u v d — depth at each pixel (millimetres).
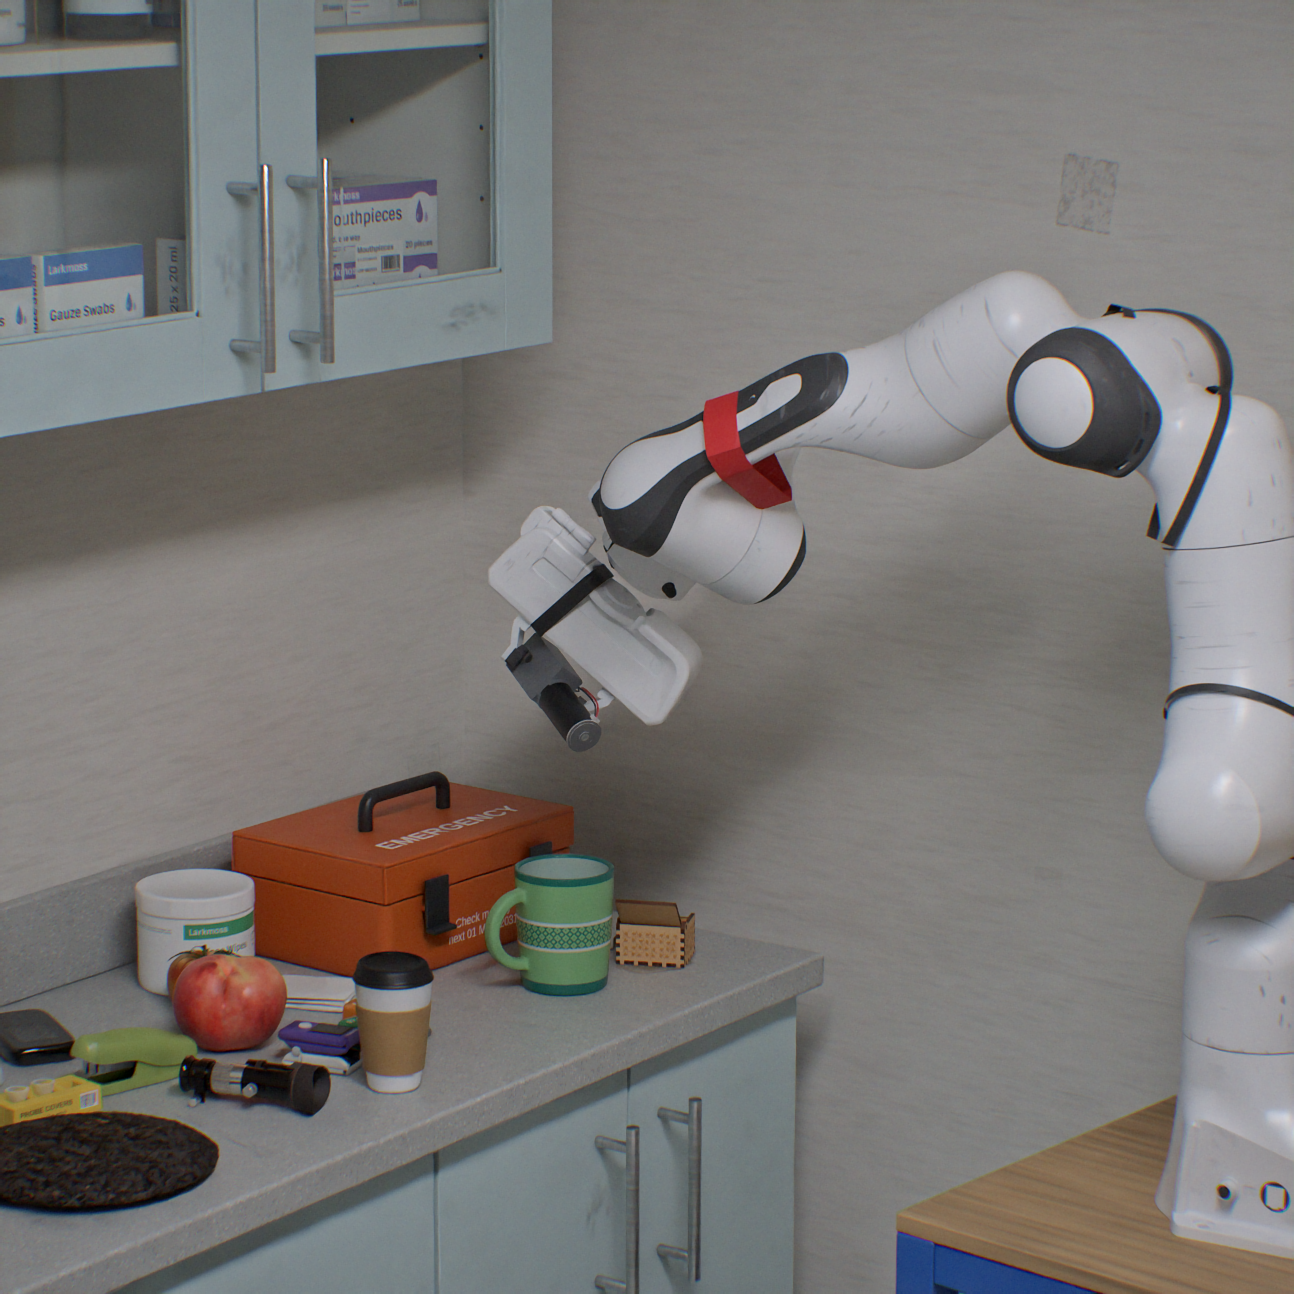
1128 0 3350
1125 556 3443
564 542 3305
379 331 3300
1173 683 2909
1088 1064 3555
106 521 3461
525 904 3427
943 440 3016
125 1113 3061
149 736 3543
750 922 3756
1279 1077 2923
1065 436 2866
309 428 3674
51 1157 2949
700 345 3678
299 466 3668
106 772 3502
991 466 3510
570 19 3704
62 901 3449
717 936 3625
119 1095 3166
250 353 3168
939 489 3546
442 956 3517
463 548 3891
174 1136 3004
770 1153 3581
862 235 3550
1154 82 3348
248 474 3610
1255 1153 2917
